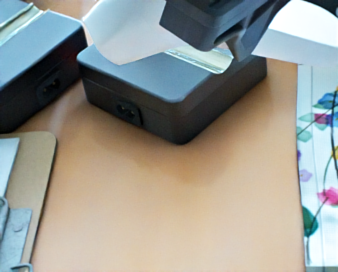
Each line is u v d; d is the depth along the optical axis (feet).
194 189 1.700
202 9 0.976
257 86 1.912
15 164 1.814
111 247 1.616
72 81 2.007
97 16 1.337
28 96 1.910
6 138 1.883
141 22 1.291
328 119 1.787
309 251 1.534
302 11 1.513
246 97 1.889
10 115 1.886
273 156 1.737
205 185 1.703
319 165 1.691
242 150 1.764
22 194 1.743
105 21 1.322
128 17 1.297
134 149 1.813
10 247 1.634
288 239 1.569
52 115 1.939
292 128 1.792
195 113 1.778
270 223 1.605
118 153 1.811
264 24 1.337
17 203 1.725
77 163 1.806
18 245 1.635
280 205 1.635
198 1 0.984
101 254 1.607
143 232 1.633
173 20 1.011
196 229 1.620
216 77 1.787
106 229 1.653
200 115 1.793
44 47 1.932
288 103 1.853
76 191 1.743
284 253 1.546
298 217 1.606
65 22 1.997
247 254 1.557
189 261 1.564
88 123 1.899
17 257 1.612
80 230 1.661
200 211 1.653
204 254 1.571
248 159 1.741
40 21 2.015
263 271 1.523
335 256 1.517
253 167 1.722
